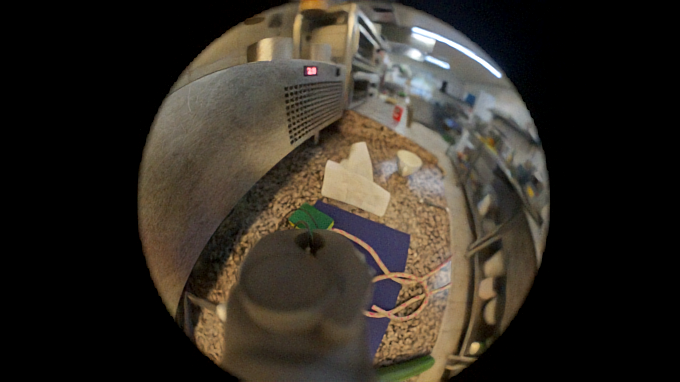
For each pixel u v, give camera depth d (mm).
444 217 342
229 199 157
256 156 182
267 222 291
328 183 333
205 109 70
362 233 294
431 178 453
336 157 467
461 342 437
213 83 59
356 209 337
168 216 61
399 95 1620
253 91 117
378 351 140
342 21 145
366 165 357
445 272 240
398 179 424
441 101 3097
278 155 233
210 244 227
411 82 6256
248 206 312
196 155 85
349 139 565
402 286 226
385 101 1121
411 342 145
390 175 432
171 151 50
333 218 311
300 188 365
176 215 73
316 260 63
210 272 186
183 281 73
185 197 84
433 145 2693
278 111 181
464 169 1773
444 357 383
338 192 331
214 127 94
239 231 266
